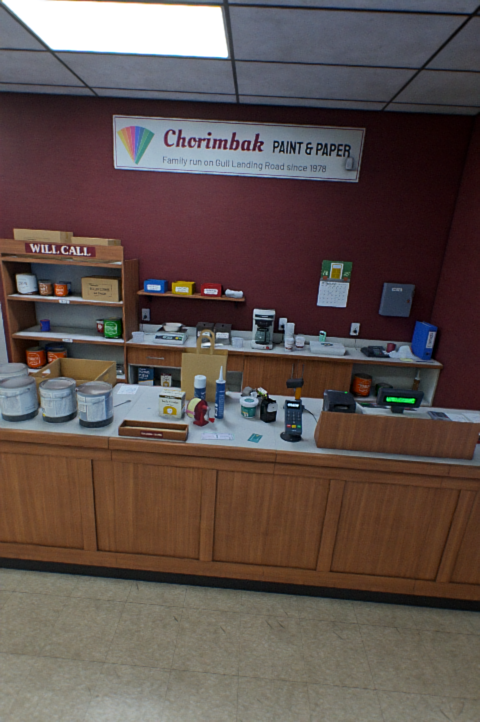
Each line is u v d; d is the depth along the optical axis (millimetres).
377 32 2072
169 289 3785
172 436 1824
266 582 2092
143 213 3581
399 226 3497
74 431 1852
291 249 3609
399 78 2604
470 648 1883
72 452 1873
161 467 1886
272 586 2099
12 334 3548
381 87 2766
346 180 3394
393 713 1598
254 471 1851
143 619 1925
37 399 1985
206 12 1994
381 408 2173
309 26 2056
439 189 3388
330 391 2212
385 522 1915
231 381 4037
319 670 1743
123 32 2243
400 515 1897
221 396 2030
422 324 3599
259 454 1784
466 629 1978
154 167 3444
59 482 1945
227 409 2201
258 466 1841
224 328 3581
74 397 1946
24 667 1681
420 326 3638
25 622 1874
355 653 1826
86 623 1887
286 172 3400
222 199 3507
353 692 1665
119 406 2153
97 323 3759
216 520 1966
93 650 1767
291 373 3539
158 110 3316
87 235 3669
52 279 3807
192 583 2122
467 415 2325
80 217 3622
